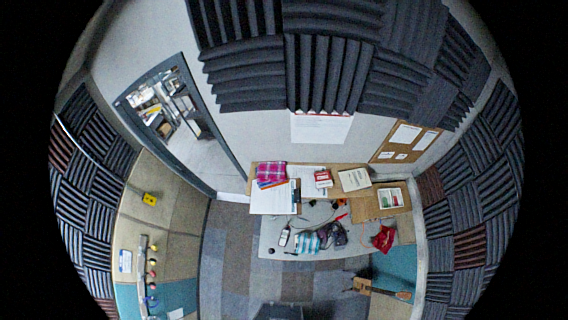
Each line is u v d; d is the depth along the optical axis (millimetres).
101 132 330
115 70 219
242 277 1394
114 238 325
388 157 801
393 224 1053
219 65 353
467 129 314
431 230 568
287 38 299
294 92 449
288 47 321
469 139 309
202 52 319
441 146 610
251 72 388
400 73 311
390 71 318
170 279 774
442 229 461
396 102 432
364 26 241
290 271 1456
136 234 592
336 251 1003
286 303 1162
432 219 594
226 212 1966
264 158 909
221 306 1056
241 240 1721
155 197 952
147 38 202
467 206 275
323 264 1481
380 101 437
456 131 438
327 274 1388
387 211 865
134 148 735
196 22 217
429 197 683
